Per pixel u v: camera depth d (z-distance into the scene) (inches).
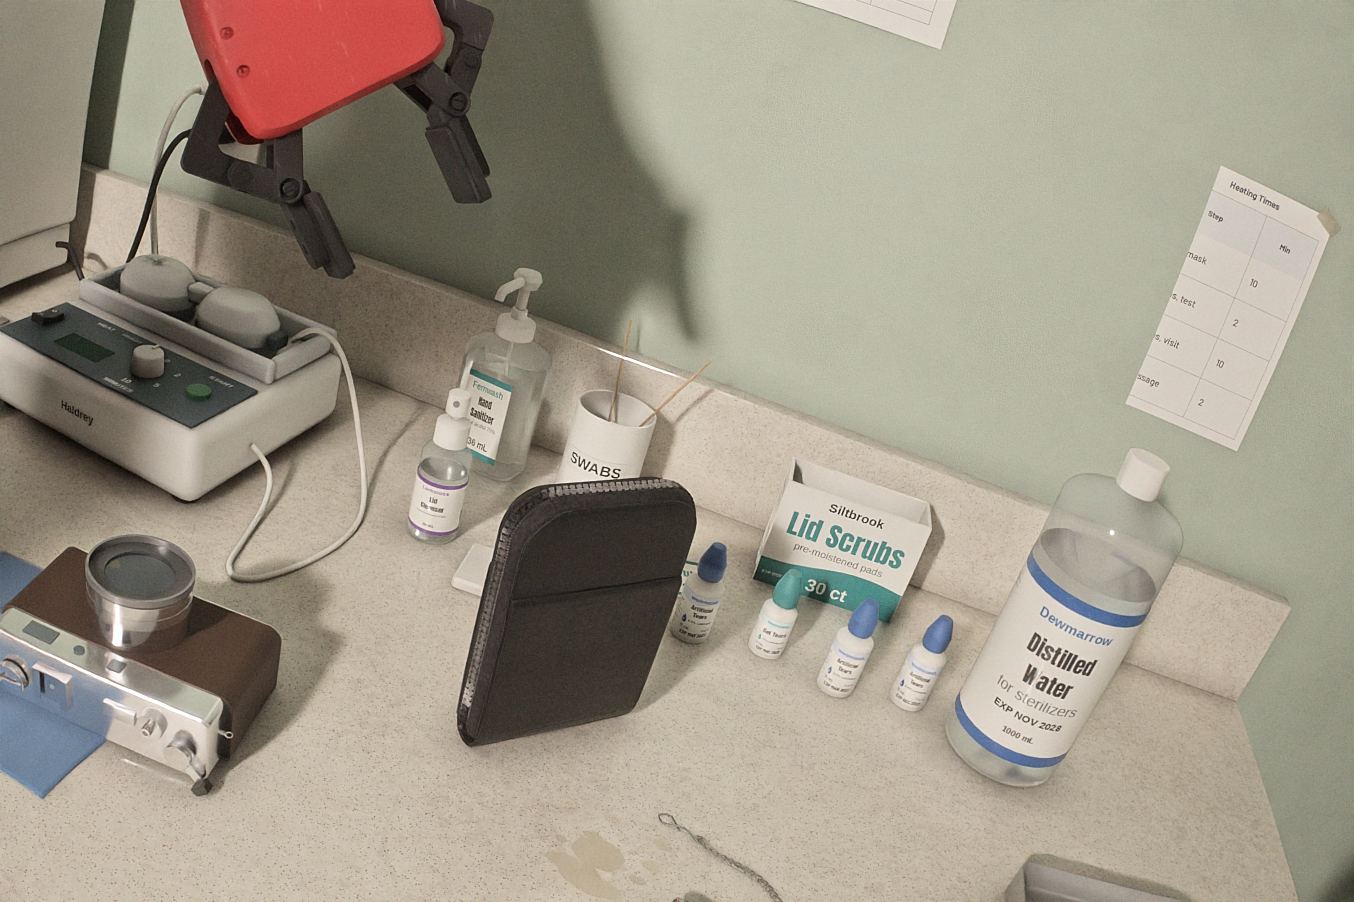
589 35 31.38
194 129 16.28
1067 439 32.18
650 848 21.13
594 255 33.82
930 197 30.72
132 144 36.44
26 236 33.72
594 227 33.50
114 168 36.99
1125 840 24.89
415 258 35.31
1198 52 27.16
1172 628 32.49
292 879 17.68
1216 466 31.21
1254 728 33.86
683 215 32.70
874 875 21.96
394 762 21.24
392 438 33.33
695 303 33.59
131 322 29.67
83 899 15.50
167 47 34.73
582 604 21.42
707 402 33.70
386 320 35.39
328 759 20.70
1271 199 27.96
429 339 35.24
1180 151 28.32
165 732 18.47
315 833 18.85
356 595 25.84
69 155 34.16
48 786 17.29
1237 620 31.83
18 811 16.52
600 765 23.01
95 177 36.33
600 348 33.94
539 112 32.60
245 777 19.48
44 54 30.66
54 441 27.31
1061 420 32.03
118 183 36.17
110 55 35.38
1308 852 35.01
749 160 31.63
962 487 32.65
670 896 20.06
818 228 31.86
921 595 33.82
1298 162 27.40
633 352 34.37
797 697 27.24
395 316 35.25
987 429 32.72
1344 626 31.75
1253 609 31.56
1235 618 31.82
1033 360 31.62
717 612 29.82
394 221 35.02
